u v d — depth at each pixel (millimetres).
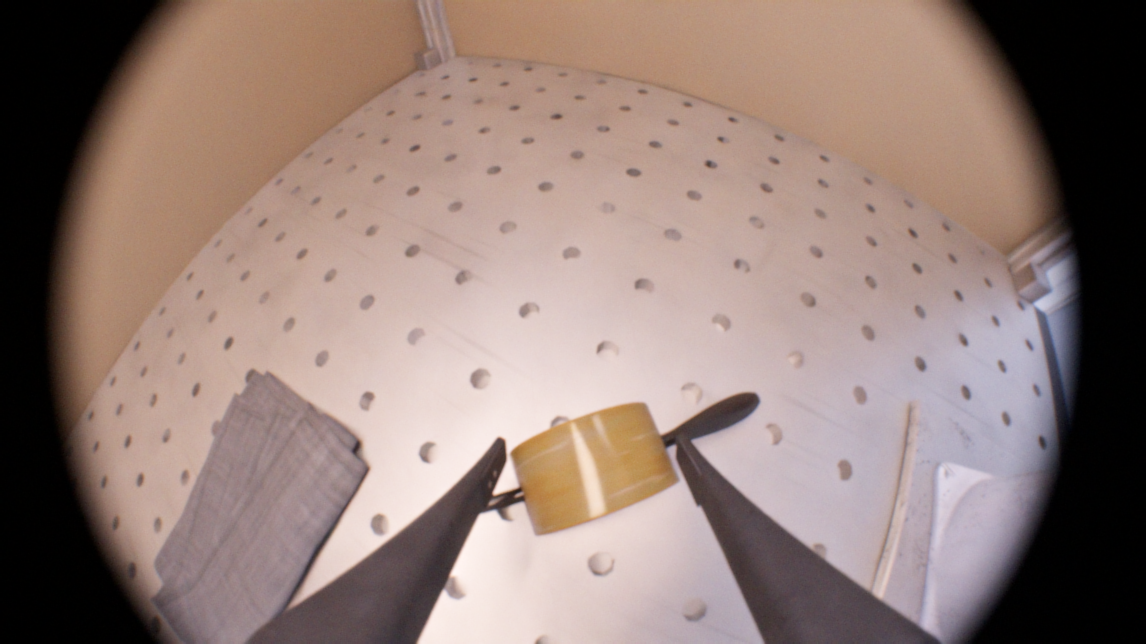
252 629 112
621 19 304
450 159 308
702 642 123
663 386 188
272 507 150
